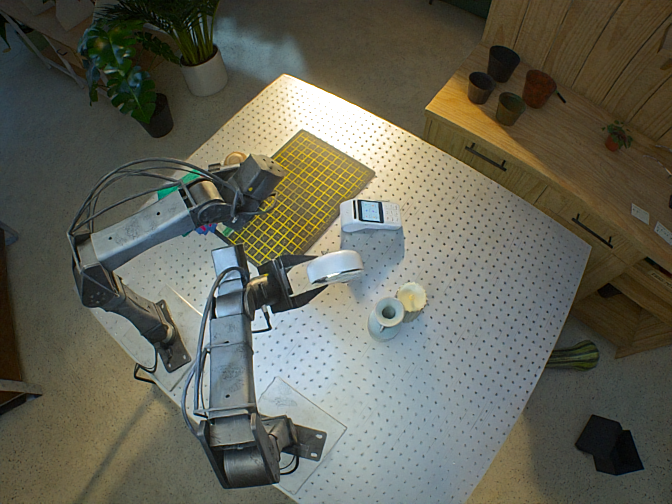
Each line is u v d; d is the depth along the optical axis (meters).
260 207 1.102
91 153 2.381
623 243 1.133
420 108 2.426
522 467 1.502
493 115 1.246
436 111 1.251
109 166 2.316
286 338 0.945
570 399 1.622
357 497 0.777
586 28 1.087
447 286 0.991
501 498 1.446
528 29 1.250
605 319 1.621
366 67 2.614
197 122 2.433
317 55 2.689
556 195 1.215
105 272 0.597
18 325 1.849
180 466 1.556
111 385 1.718
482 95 1.213
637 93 1.134
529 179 1.250
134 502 1.465
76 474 1.509
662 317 1.275
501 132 1.212
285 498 1.500
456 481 0.780
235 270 0.643
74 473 1.511
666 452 1.466
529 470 1.492
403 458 0.813
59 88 2.770
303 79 2.571
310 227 1.071
